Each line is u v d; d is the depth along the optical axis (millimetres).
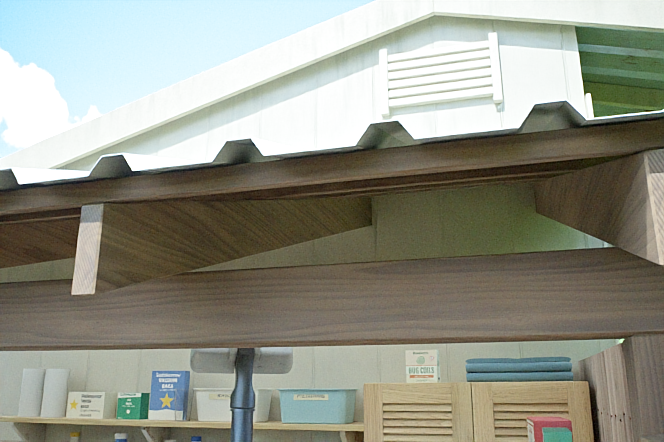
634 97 3372
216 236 1240
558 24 2809
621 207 836
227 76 3164
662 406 862
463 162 763
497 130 716
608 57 3188
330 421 2397
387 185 1394
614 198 881
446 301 990
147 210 1000
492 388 2055
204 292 1118
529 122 887
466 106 2829
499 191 2678
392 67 2960
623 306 913
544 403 2009
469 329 968
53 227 1986
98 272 864
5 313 1235
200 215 1179
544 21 2764
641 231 730
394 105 2904
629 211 788
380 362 2626
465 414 2057
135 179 899
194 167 872
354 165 804
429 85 2880
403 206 2786
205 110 3244
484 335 959
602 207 985
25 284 1240
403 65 2946
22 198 952
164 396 2700
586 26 2982
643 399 872
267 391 2615
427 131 2851
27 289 1235
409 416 2110
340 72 3070
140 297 1154
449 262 1006
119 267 914
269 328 1064
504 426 2015
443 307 989
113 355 3006
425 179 1372
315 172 818
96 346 1157
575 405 1969
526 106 2747
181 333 1109
